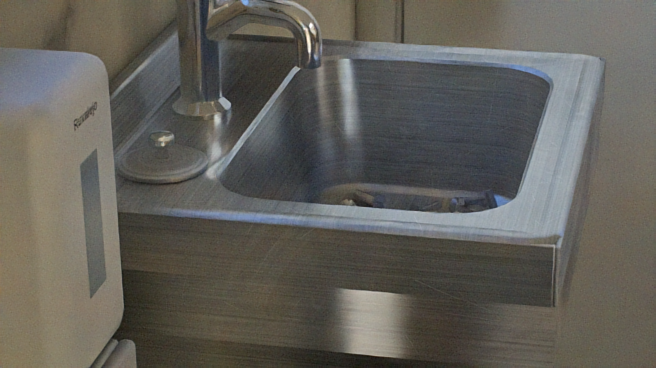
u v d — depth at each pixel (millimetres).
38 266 964
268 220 1165
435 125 1491
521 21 2147
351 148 1513
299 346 1199
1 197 951
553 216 1160
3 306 979
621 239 2233
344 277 1167
